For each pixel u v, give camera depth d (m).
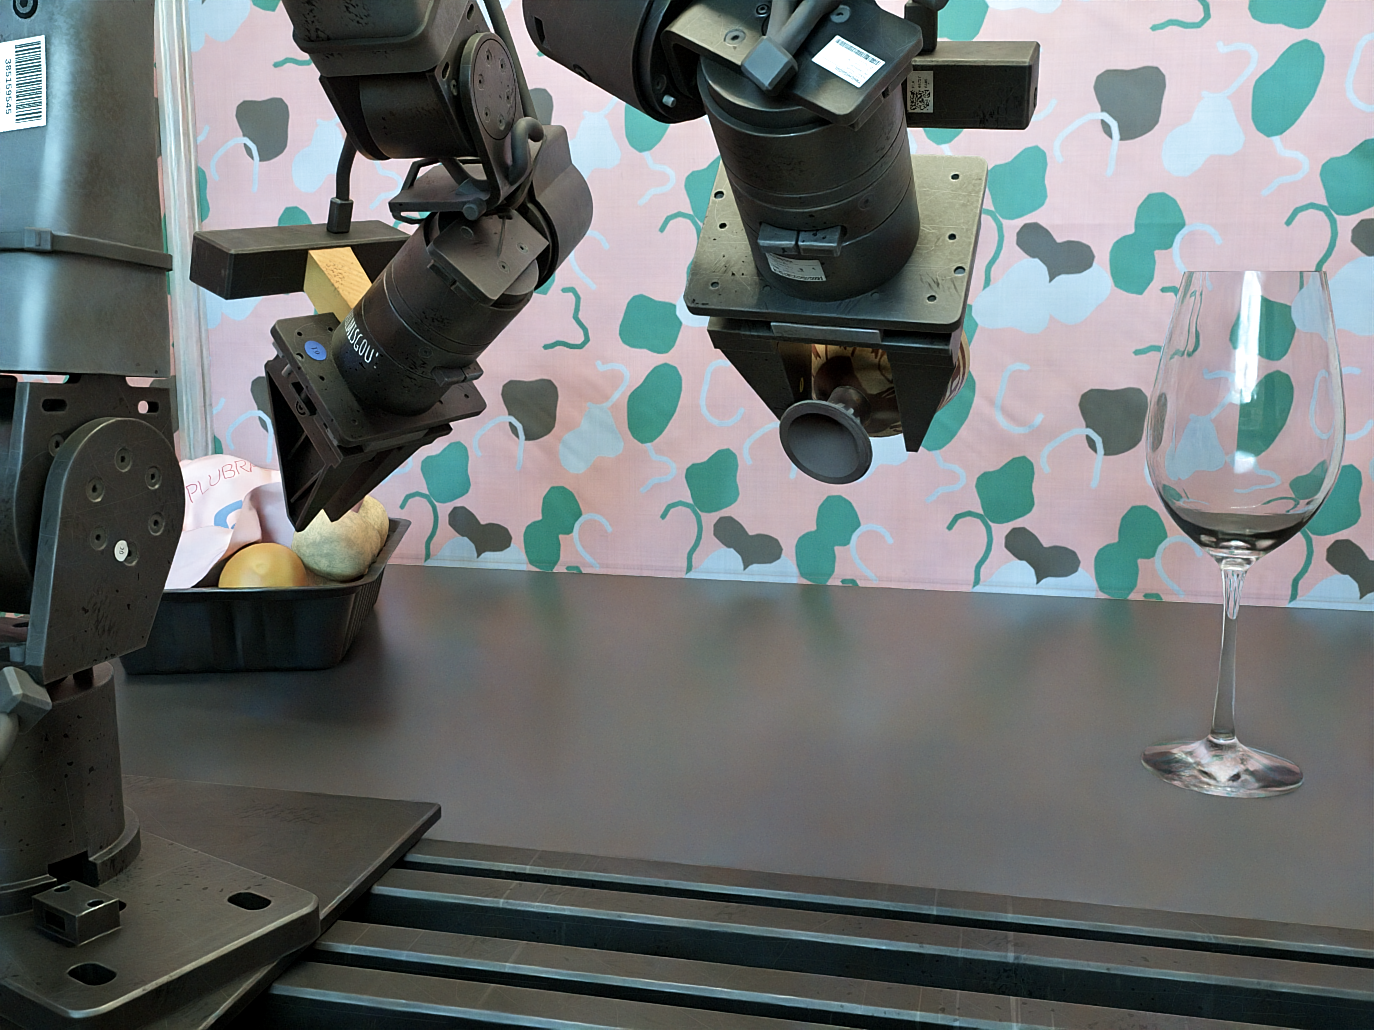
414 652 0.820
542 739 0.664
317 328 0.672
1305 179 0.884
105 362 0.374
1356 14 0.862
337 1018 0.350
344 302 0.680
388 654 0.815
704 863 0.522
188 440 1.082
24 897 0.361
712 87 0.408
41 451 0.357
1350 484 0.908
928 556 0.980
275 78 1.035
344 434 0.644
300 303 1.060
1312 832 0.550
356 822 0.446
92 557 0.365
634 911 0.395
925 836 0.547
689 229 0.981
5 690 0.342
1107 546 0.950
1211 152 0.894
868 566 0.991
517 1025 0.338
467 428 1.045
